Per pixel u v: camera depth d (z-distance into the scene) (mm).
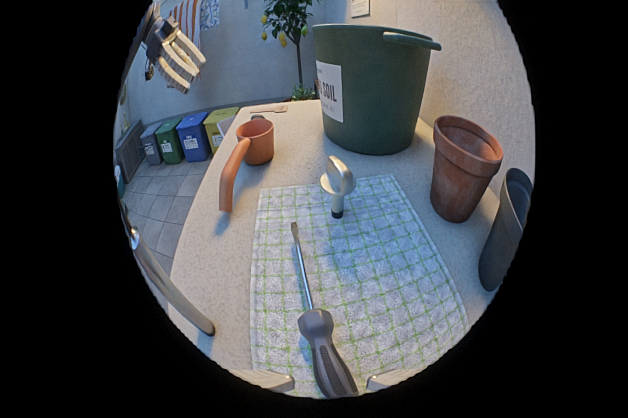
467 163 172
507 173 134
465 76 329
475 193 183
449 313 115
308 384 77
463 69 332
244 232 225
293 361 100
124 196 1173
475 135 241
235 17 1795
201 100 2100
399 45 267
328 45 314
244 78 2116
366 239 215
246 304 148
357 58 292
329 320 122
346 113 349
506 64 187
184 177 1715
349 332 127
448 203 215
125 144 1371
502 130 233
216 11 1493
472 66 299
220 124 1535
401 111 326
